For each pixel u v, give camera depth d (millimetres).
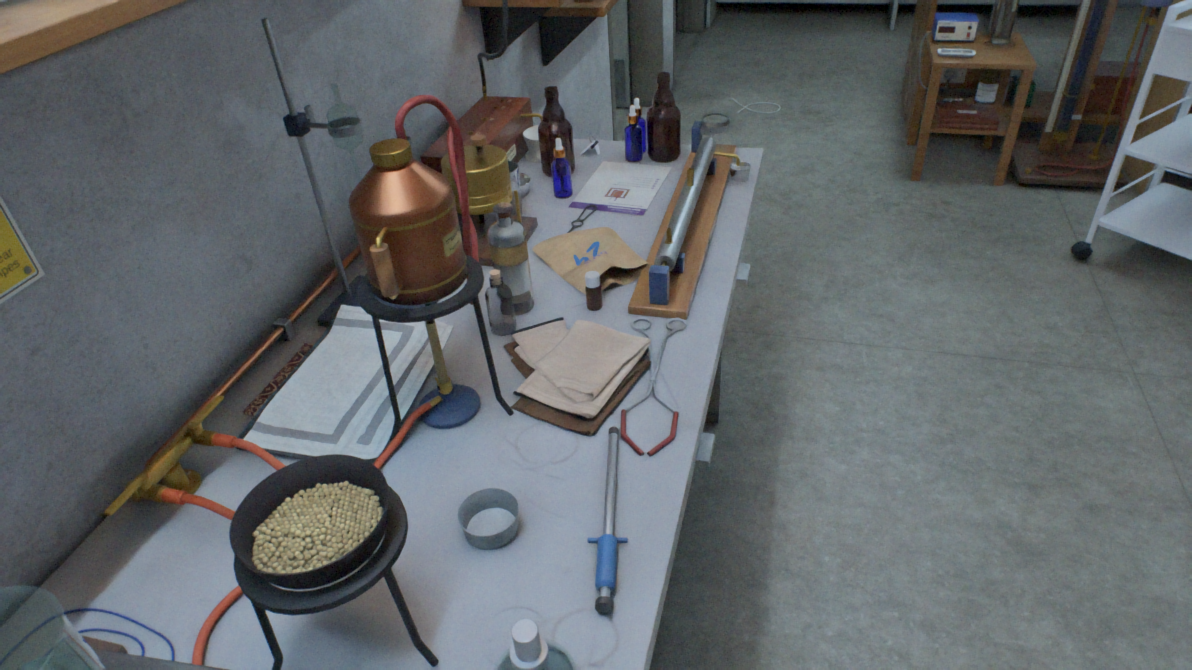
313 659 756
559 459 952
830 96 3977
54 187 827
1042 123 3563
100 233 887
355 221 833
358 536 672
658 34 3776
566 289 1254
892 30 4799
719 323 1157
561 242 1333
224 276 1086
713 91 4129
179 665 538
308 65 1213
